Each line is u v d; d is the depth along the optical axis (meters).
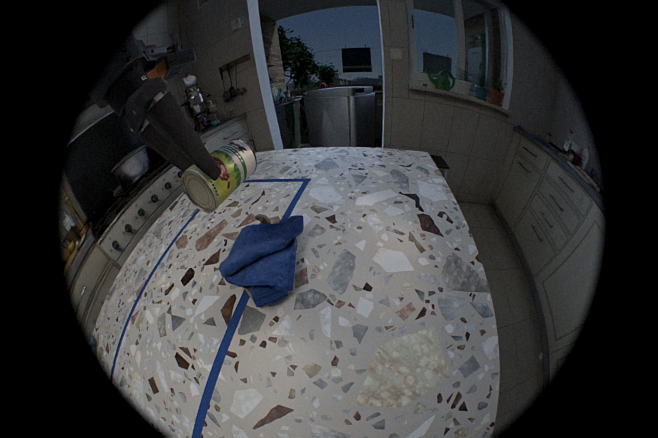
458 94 0.815
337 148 0.766
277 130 1.523
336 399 0.155
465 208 1.406
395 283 0.286
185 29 0.570
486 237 1.122
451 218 0.384
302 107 2.779
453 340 0.189
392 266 0.313
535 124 0.667
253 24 0.727
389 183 0.518
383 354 0.200
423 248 0.332
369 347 0.211
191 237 0.421
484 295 0.228
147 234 0.456
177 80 0.843
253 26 0.740
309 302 0.277
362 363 0.194
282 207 0.477
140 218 0.510
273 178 0.612
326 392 0.164
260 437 0.096
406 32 0.653
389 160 0.637
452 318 0.217
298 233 0.341
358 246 0.357
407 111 1.078
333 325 0.244
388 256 0.330
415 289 0.271
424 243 0.341
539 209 0.647
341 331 0.236
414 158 0.644
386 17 0.601
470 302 0.227
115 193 0.538
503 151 0.997
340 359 0.202
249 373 0.182
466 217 1.319
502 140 0.939
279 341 0.226
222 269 0.256
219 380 0.162
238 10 0.567
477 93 0.790
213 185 0.187
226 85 1.093
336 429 0.116
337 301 0.275
